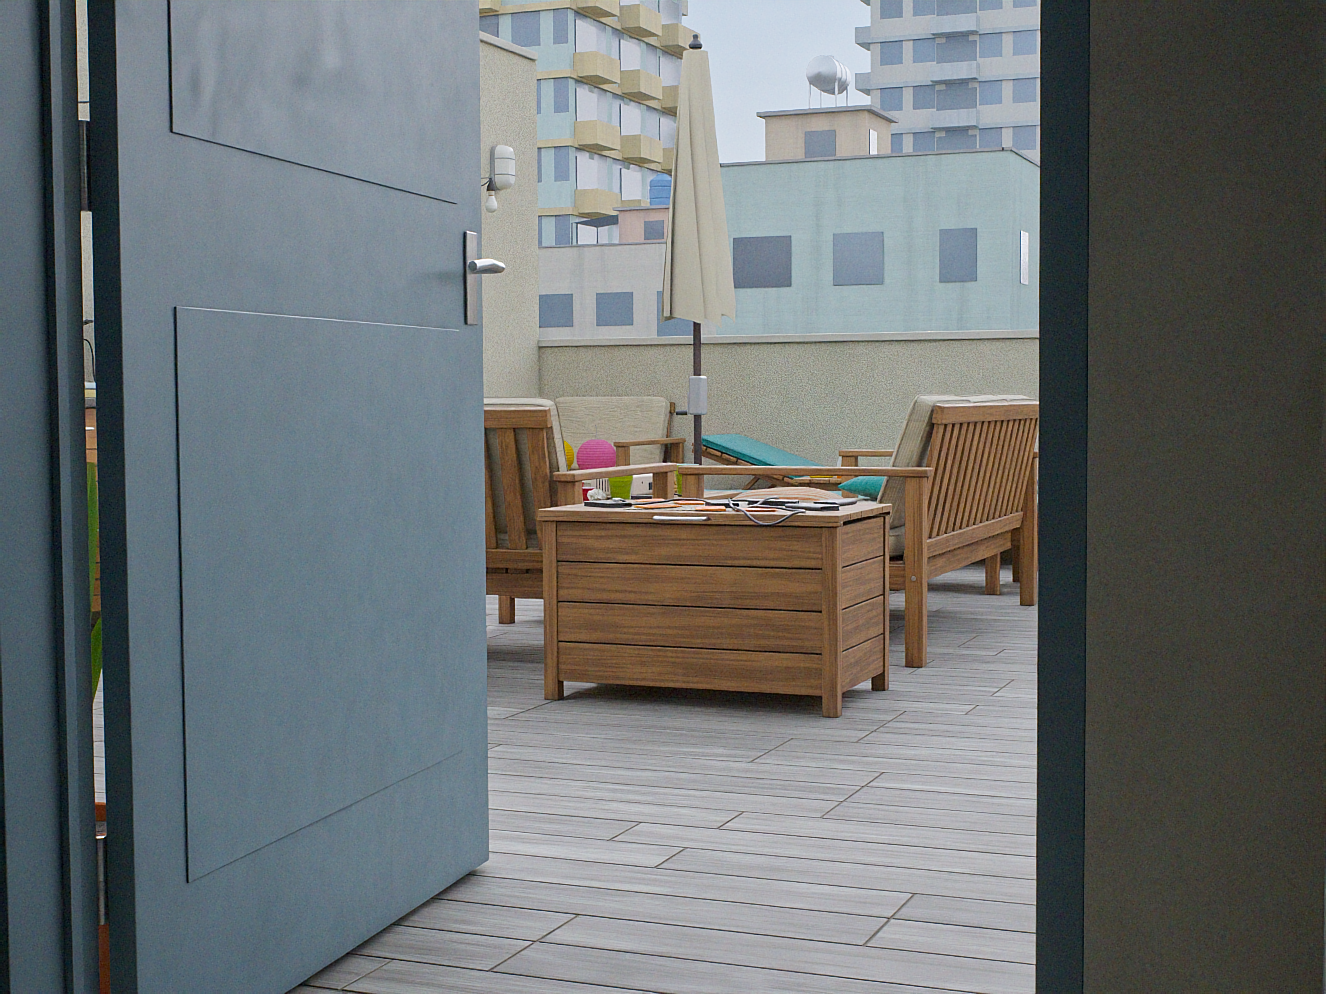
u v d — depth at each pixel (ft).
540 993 8.038
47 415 6.515
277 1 7.755
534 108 31.844
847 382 30.093
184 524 7.088
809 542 14.883
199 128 7.163
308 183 8.064
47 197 6.483
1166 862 4.862
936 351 29.504
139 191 6.780
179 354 7.040
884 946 8.696
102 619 6.769
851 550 15.214
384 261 8.824
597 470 17.418
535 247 31.966
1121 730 4.888
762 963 8.447
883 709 15.261
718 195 27.682
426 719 9.334
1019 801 11.774
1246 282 4.705
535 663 18.026
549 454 17.160
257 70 7.598
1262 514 4.722
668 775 12.656
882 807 11.627
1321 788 4.703
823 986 8.109
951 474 18.615
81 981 6.672
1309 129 4.627
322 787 8.229
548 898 9.567
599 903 9.467
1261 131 4.671
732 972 8.316
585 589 15.663
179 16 7.013
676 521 15.249
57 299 6.500
